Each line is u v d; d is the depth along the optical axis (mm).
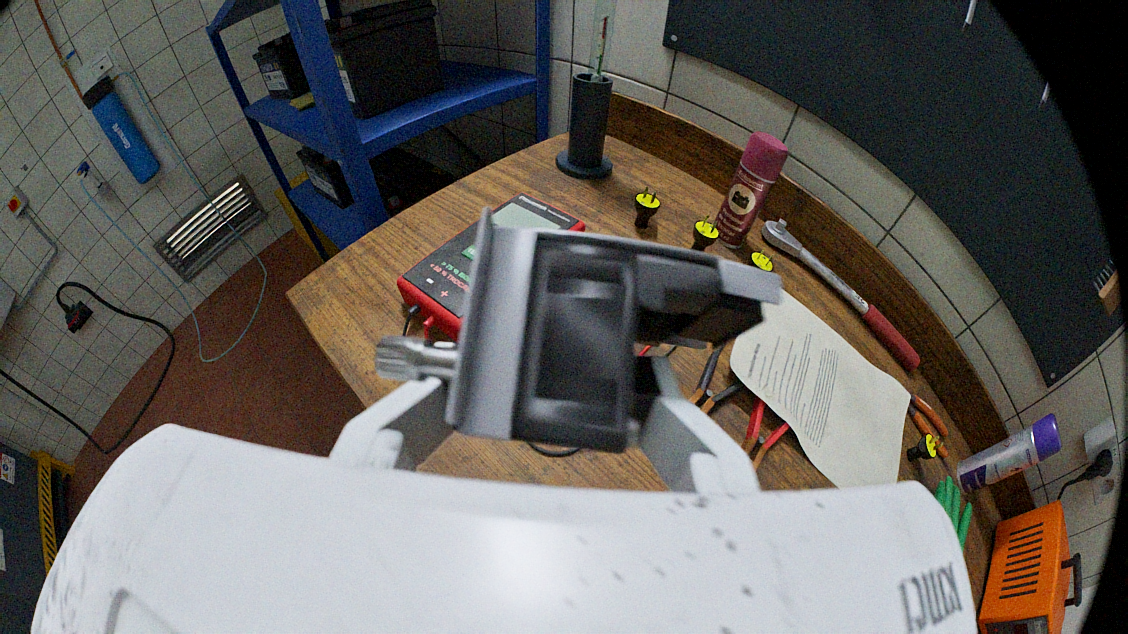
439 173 698
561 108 565
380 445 65
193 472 50
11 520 502
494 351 61
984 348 170
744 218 343
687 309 69
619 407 59
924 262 224
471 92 476
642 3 285
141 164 798
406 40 373
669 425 73
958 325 206
